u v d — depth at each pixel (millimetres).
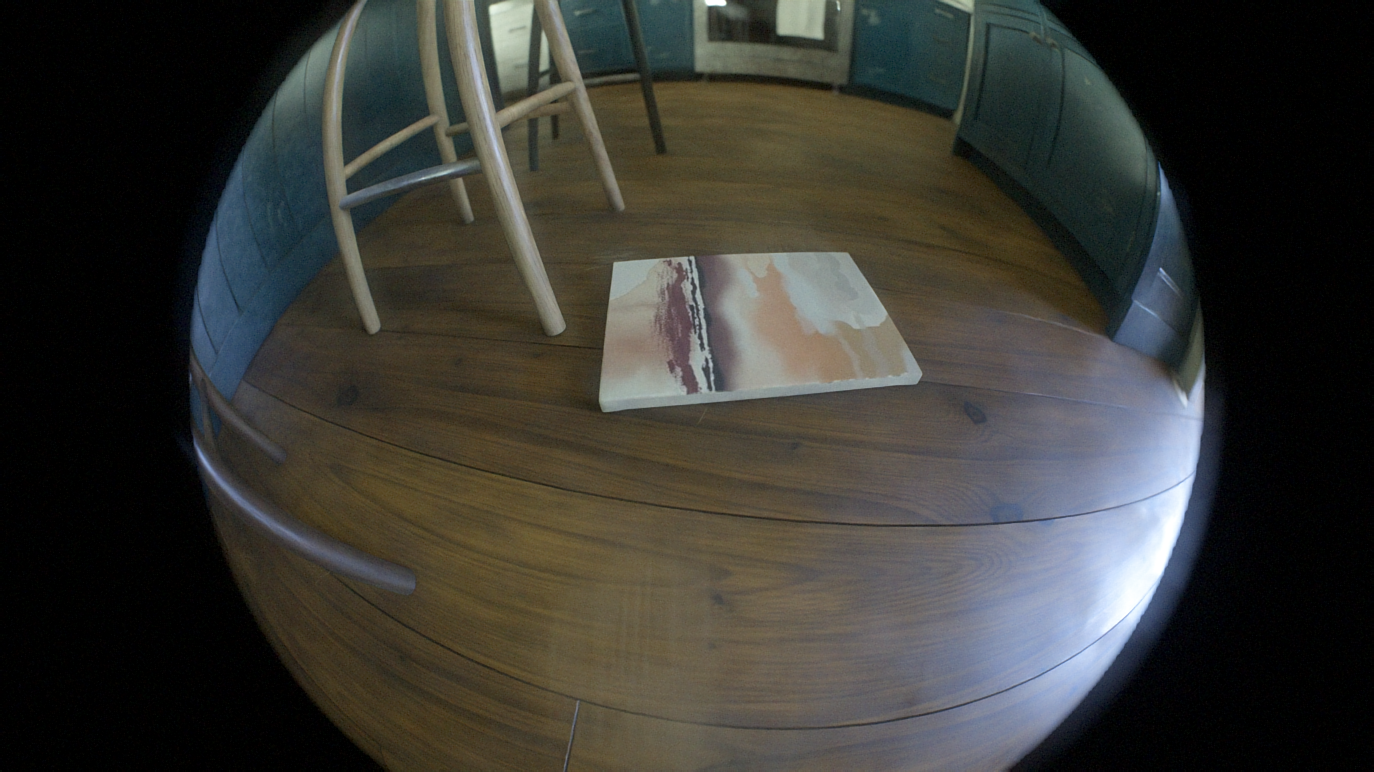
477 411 392
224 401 196
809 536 304
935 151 1139
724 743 194
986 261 606
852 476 340
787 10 1474
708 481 341
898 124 1413
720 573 287
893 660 227
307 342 487
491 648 235
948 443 357
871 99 1914
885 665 225
